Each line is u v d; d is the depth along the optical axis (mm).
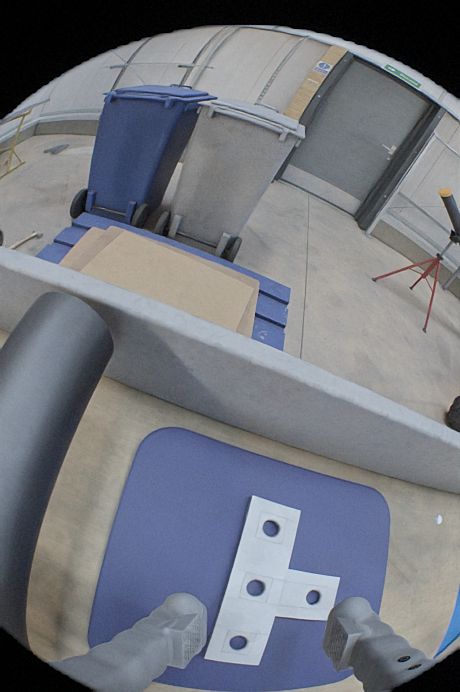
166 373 227
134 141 1261
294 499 246
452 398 2054
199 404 249
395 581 230
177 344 203
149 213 1826
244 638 167
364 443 253
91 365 155
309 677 150
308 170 2937
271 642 170
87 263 1263
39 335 134
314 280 2101
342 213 3178
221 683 134
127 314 190
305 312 1866
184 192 1508
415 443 242
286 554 212
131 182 1478
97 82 1955
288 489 249
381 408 222
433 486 304
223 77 2085
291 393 220
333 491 262
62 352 138
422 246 3050
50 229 1518
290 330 1730
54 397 130
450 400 2027
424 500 295
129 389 249
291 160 2881
